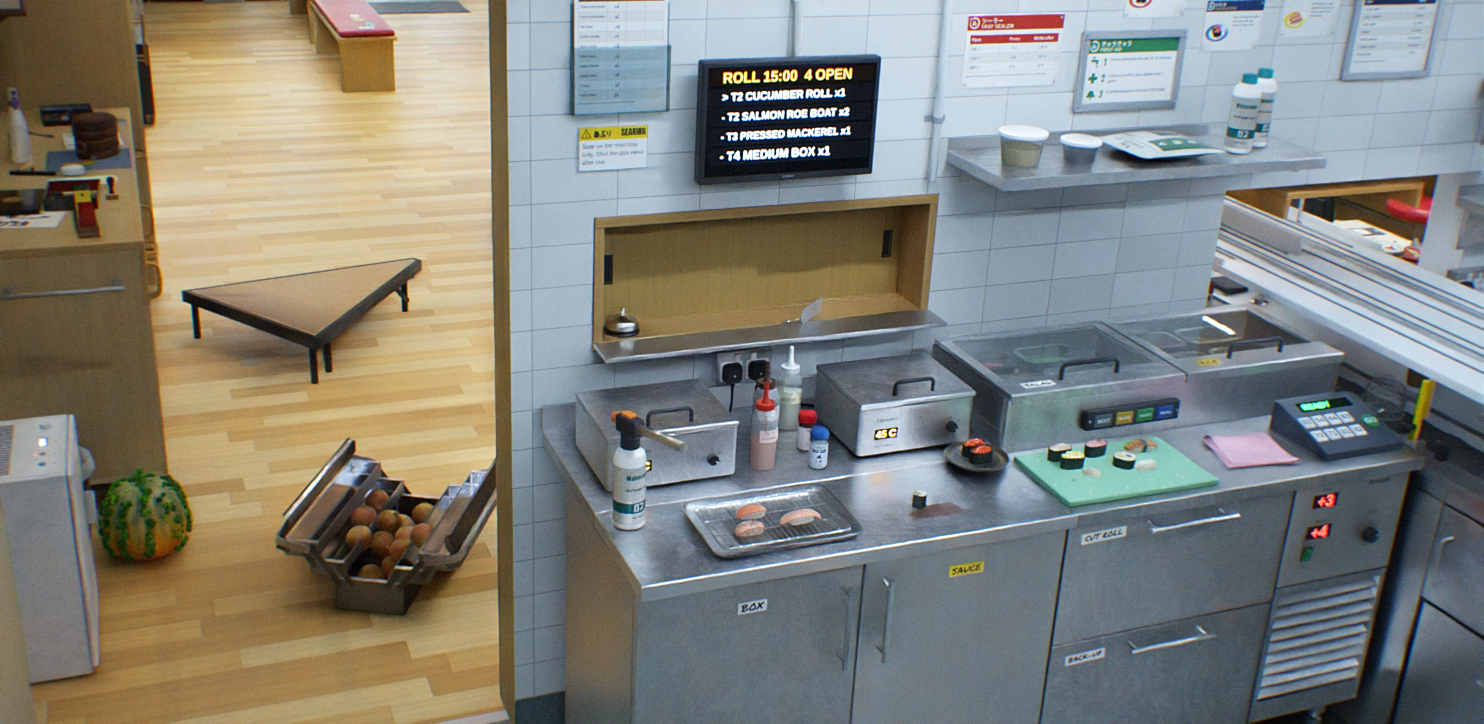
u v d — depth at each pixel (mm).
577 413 3382
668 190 3422
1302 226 4746
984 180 3513
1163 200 3976
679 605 2970
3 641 2840
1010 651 3364
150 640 4118
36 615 3827
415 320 6438
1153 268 4049
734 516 3162
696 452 3268
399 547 4389
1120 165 3599
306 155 8809
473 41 12288
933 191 3693
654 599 2906
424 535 4341
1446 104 4234
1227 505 3456
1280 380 3778
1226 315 4097
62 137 5559
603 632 3180
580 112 3257
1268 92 3779
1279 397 3799
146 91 9212
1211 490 3386
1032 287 3918
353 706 3885
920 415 3463
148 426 4764
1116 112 3814
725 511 3146
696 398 3381
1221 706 3711
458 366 5994
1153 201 3965
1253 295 4714
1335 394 3750
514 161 3258
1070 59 3703
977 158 3596
